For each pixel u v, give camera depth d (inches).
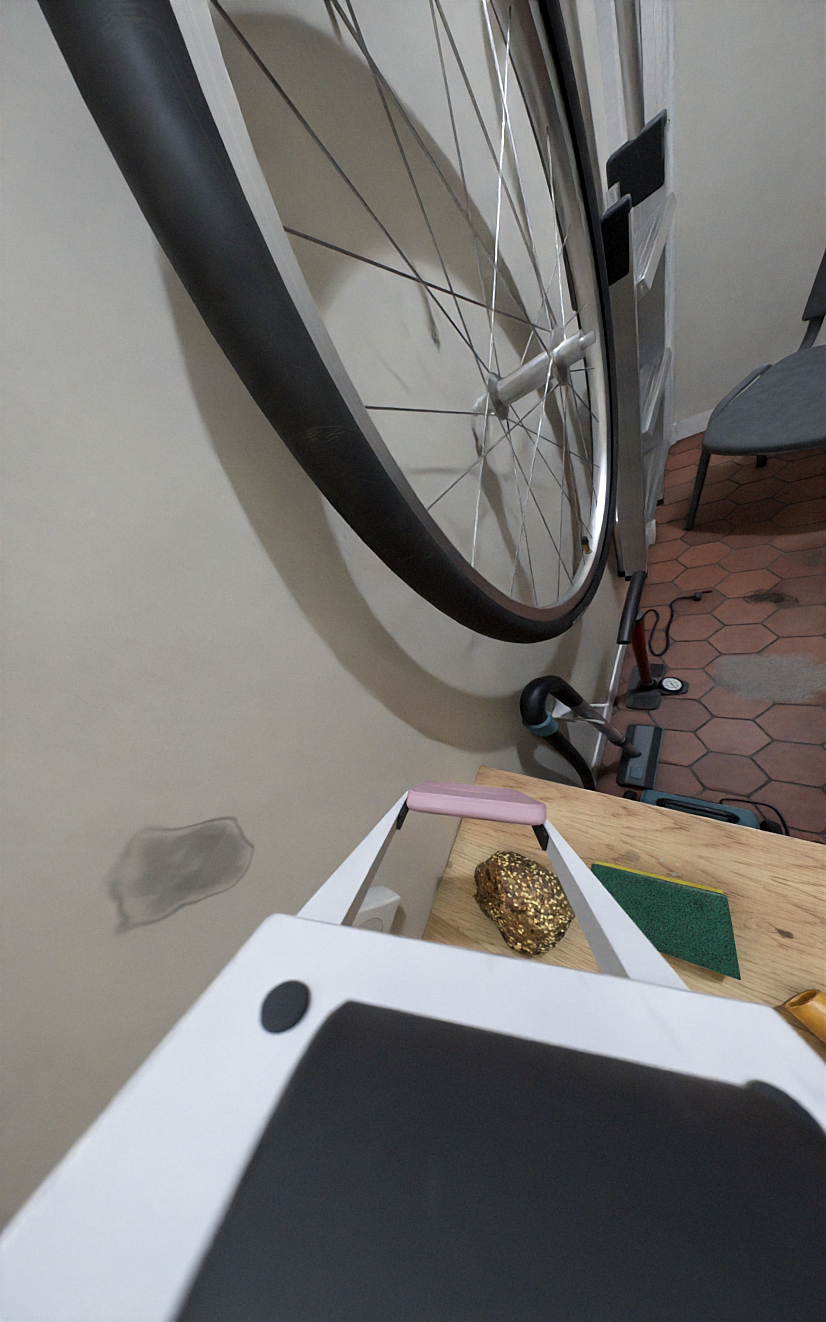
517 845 15.30
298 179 8.02
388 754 12.76
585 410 25.59
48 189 5.23
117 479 6.19
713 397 57.10
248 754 8.64
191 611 7.32
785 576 43.13
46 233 5.26
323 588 9.79
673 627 48.33
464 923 15.04
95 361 5.82
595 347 17.32
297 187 8.02
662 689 43.96
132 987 7.26
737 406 38.46
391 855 13.58
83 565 5.98
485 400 13.30
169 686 7.17
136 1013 7.37
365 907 11.21
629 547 34.52
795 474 48.55
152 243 6.20
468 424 14.33
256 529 8.17
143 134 3.97
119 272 5.92
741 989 9.78
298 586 9.18
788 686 37.72
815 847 10.23
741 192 38.09
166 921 7.62
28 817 5.81
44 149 5.16
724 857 11.26
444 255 12.08
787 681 38.03
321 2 7.97
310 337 5.54
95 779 6.42
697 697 42.45
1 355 5.07
